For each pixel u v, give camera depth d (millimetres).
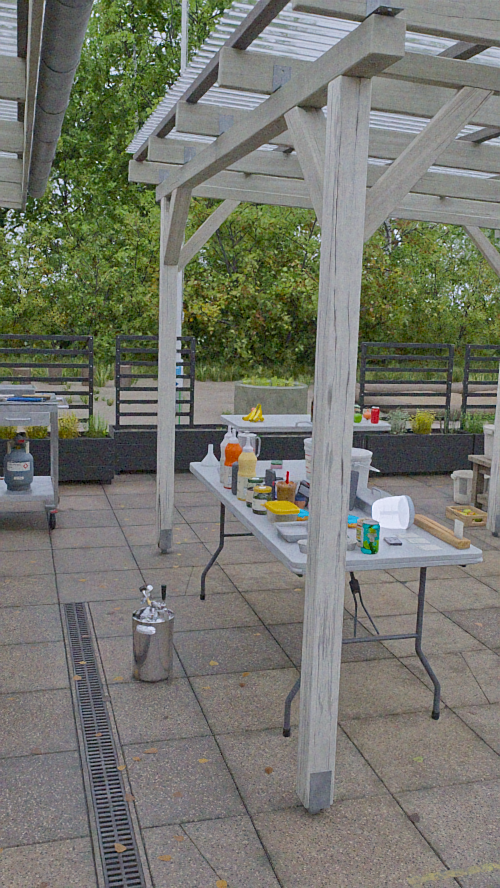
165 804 2670
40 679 3516
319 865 2402
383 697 3459
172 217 4712
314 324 19076
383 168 4662
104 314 18498
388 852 2470
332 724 2570
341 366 2379
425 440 8049
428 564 2974
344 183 2291
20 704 3294
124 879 2318
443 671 3731
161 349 5096
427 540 3163
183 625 4160
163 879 2323
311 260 18899
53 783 2764
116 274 18876
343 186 2292
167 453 5215
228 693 3447
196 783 2792
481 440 8220
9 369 16615
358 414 6345
